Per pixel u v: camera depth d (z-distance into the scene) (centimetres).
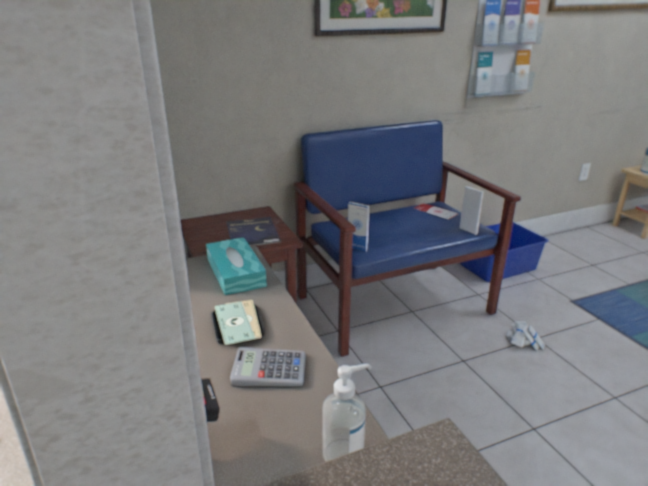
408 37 252.7
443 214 264.1
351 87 251.2
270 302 129.0
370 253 224.9
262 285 135.2
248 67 227.4
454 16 258.3
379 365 228.8
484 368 227.5
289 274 220.7
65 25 29.8
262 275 134.0
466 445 58.8
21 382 37.4
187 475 47.6
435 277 299.4
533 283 293.9
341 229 205.3
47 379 38.2
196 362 46.1
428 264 238.0
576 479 176.9
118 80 32.0
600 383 219.8
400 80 260.5
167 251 37.8
